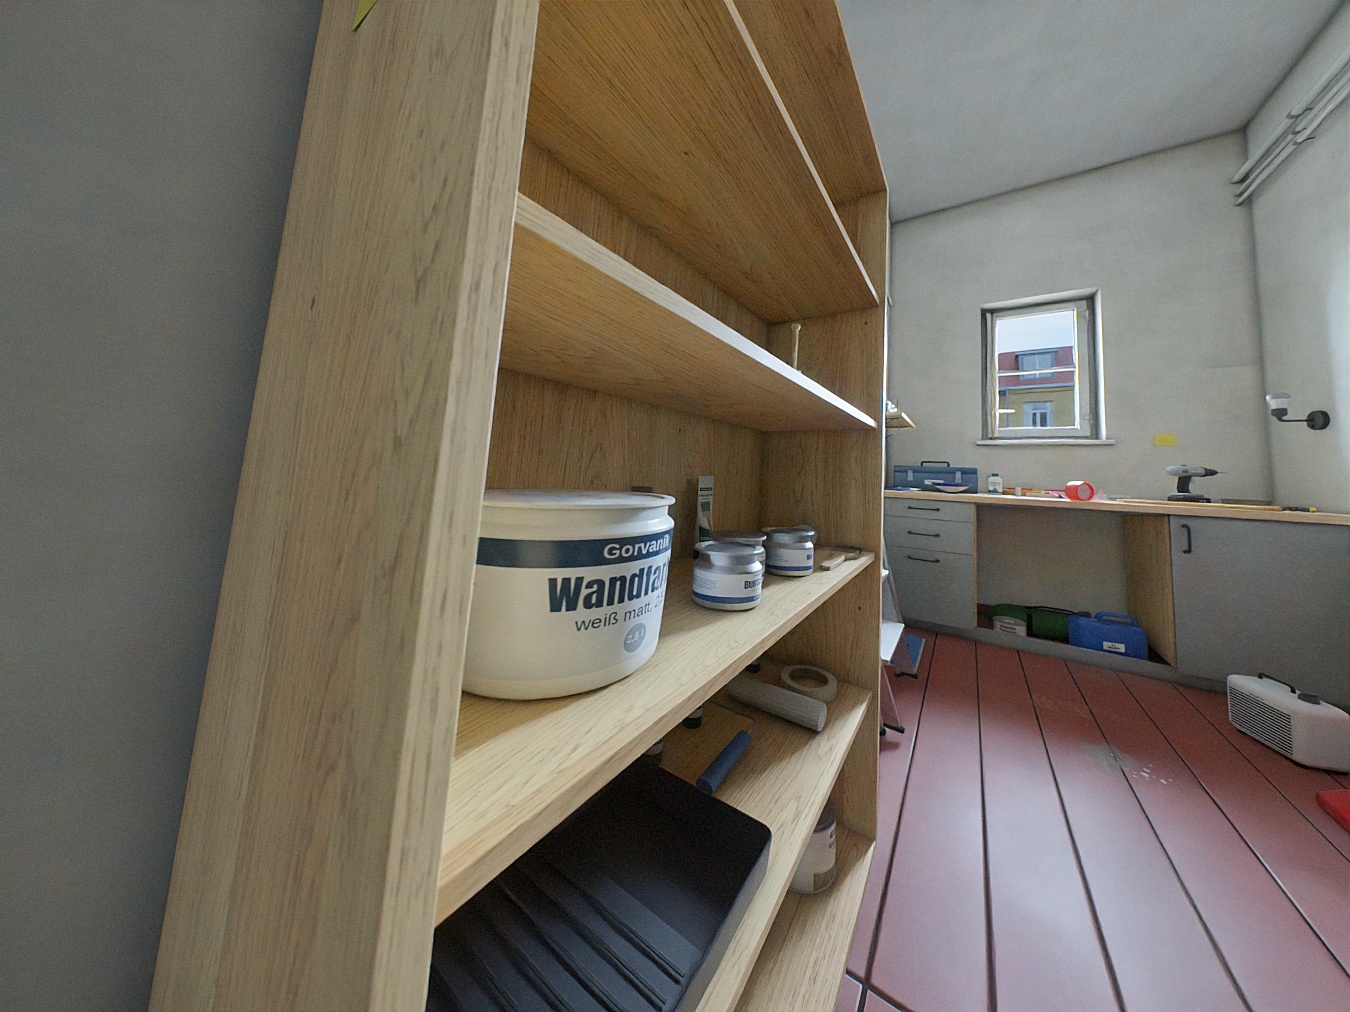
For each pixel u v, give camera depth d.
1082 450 2.239
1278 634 1.479
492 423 0.447
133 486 0.269
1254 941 0.710
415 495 0.147
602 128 0.466
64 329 0.248
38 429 0.241
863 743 0.839
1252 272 1.982
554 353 0.389
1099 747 1.221
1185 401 2.052
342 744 0.155
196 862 0.243
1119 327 2.216
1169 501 1.867
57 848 0.246
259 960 0.174
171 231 0.282
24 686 0.238
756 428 0.976
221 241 0.301
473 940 0.354
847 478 0.918
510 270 0.225
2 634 0.232
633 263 0.637
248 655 0.235
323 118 0.288
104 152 0.260
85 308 0.254
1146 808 0.995
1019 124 2.081
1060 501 1.829
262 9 0.319
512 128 0.166
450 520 0.145
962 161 2.336
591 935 0.367
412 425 0.155
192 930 0.231
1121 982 0.644
